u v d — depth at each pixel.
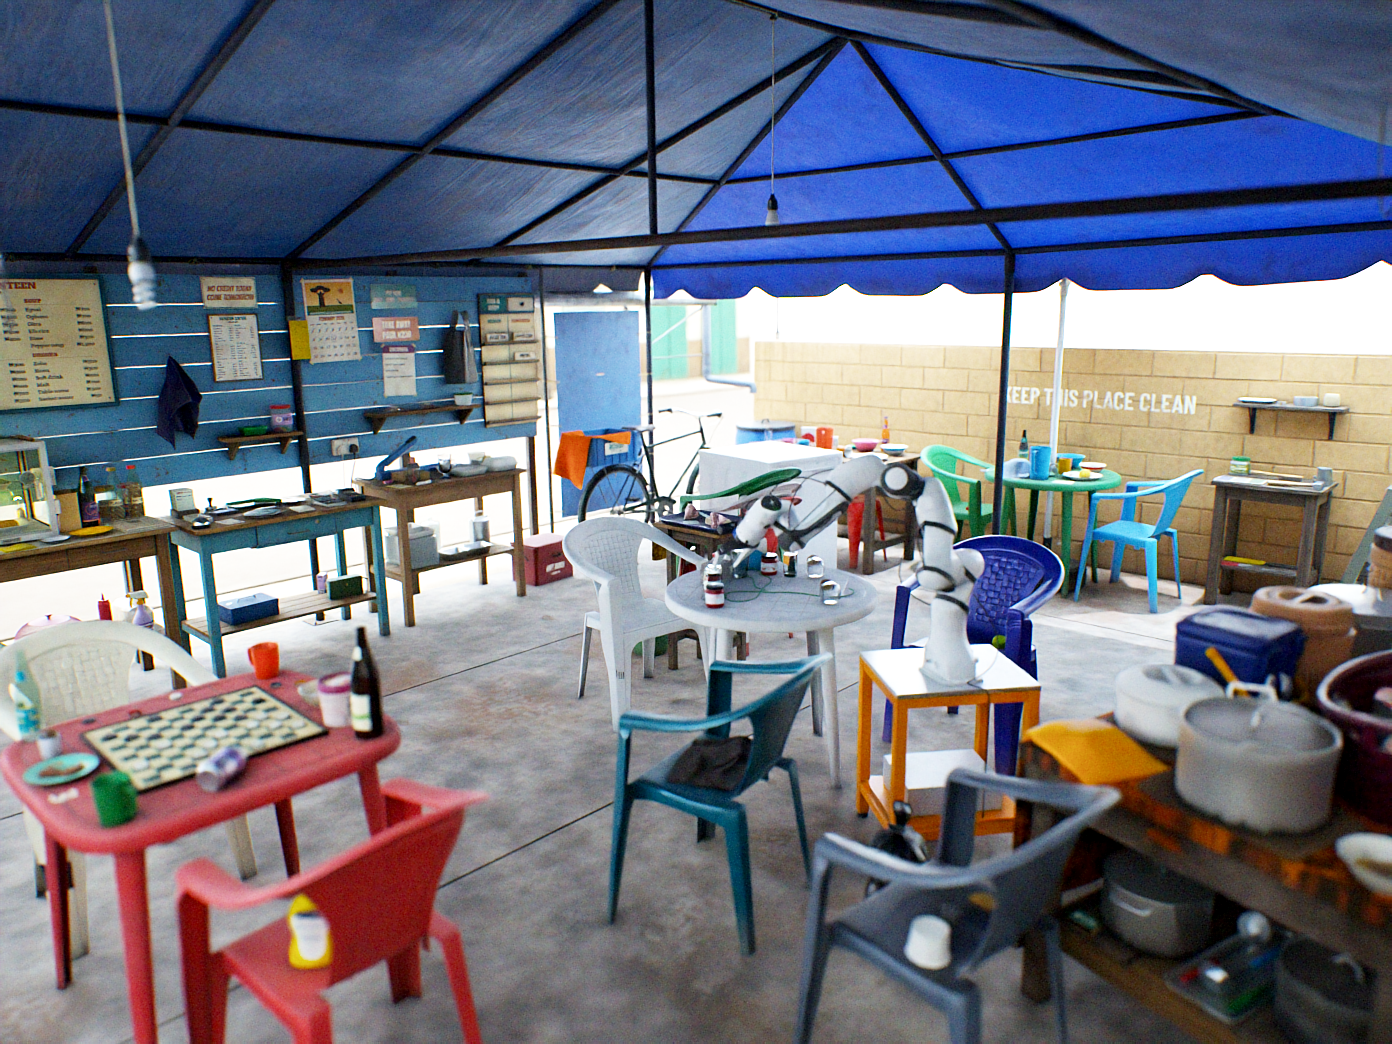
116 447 4.919
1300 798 1.991
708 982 2.689
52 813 2.192
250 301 5.287
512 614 5.885
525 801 3.678
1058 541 6.866
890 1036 2.483
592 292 7.069
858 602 3.630
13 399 4.568
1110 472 6.212
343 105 3.751
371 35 3.270
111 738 2.533
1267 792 1.996
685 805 2.823
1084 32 2.566
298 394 5.516
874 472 3.232
